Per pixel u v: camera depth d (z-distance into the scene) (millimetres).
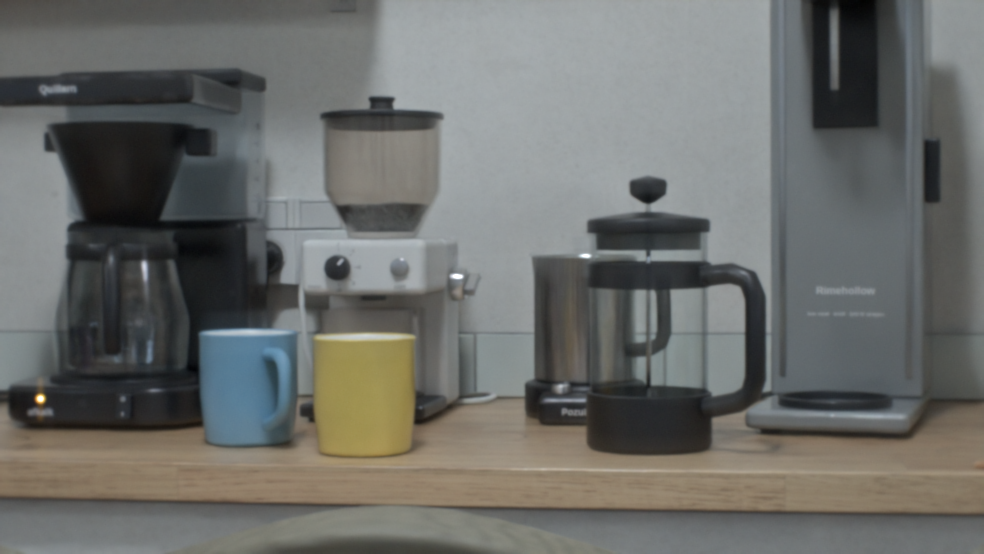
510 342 1712
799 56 1501
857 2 1477
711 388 1684
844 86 1483
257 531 464
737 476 1187
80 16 1780
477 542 438
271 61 1751
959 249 1656
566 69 1707
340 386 1263
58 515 1281
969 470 1177
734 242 1688
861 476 1175
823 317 1499
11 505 1286
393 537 439
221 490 1241
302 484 1232
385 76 1734
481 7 1718
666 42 1692
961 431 1405
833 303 1495
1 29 1793
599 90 1703
